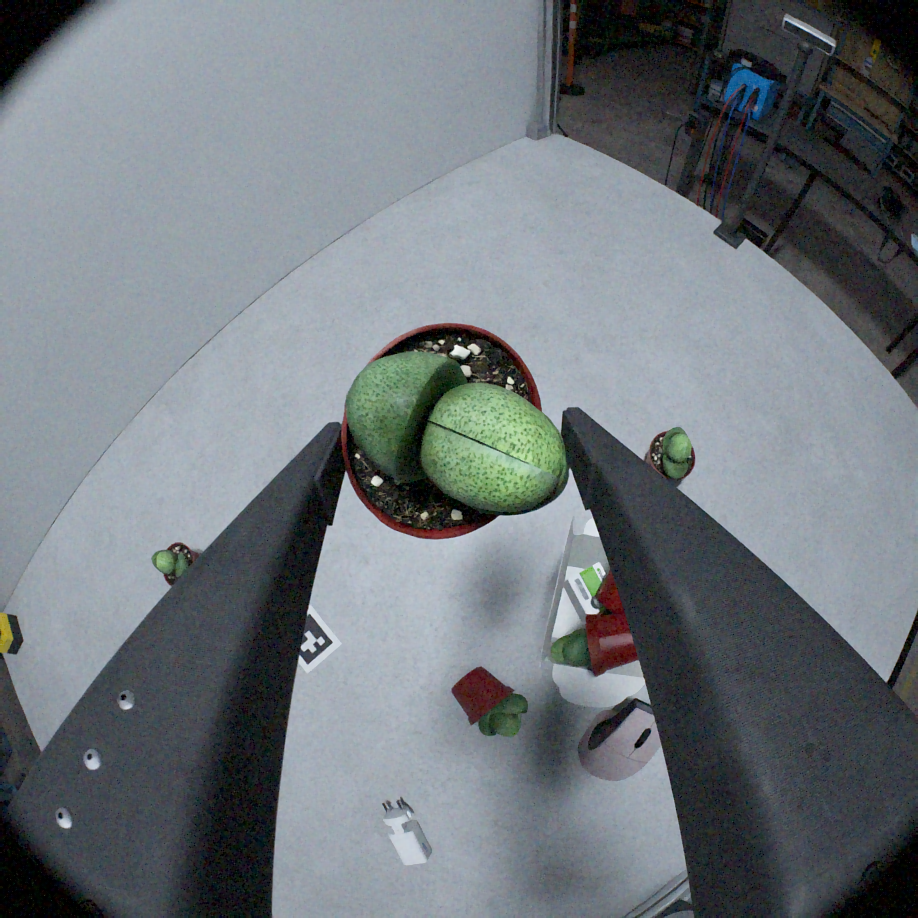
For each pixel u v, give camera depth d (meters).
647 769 0.400
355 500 0.551
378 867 0.367
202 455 0.592
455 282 0.669
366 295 0.673
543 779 0.410
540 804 0.396
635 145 2.054
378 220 0.746
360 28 0.399
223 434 0.602
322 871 0.361
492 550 0.517
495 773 0.417
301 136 0.511
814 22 0.900
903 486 0.482
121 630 0.497
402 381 0.088
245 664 0.051
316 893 0.343
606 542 0.086
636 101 2.347
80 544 0.553
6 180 0.191
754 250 0.678
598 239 0.691
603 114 2.231
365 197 0.705
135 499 0.575
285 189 0.571
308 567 0.081
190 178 0.431
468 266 0.680
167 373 0.643
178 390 0.643
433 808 0.403
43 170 0.233
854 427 0.531
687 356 0.594
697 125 1.248
